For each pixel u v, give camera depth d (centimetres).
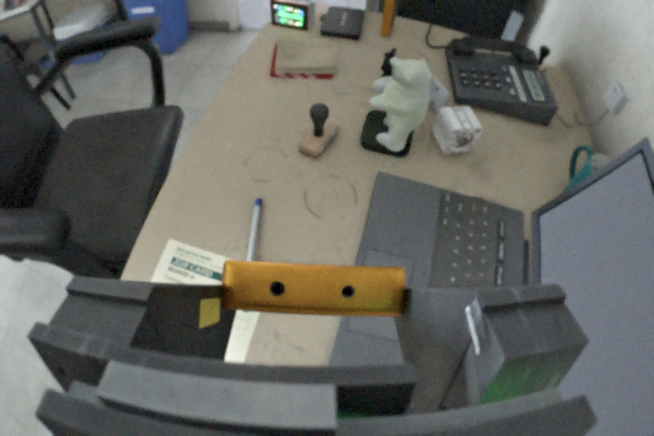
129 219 73.6
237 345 37.5
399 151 50.8
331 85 59.1
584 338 6.1
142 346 6.4
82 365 5.2
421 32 70.6
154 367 5.1
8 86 62.1
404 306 13.3
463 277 41.4
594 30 56.5
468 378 7.5
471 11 104.9
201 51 181.4
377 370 5.5
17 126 67.9
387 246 43.2
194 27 192.7
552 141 56.4
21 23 187.5
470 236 44.2
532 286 7.6
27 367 90.2
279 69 59.3
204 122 53.9
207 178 48.5
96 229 71.0
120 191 76.7
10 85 62.9
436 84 53.5
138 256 42.1
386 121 52.6
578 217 36.4
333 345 37.1
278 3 63.8
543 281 38.7
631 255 26.4
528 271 41.9
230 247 43.5
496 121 57.4
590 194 35.4
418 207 46.2
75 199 74.5
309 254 43.6
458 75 59.5
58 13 182.4
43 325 5.3
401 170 50.6
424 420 5.1
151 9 151.1
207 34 191.0
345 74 60.9
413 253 42.9
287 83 59.0
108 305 6.7
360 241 44.8
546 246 40.6
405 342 13.6
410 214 45.6
